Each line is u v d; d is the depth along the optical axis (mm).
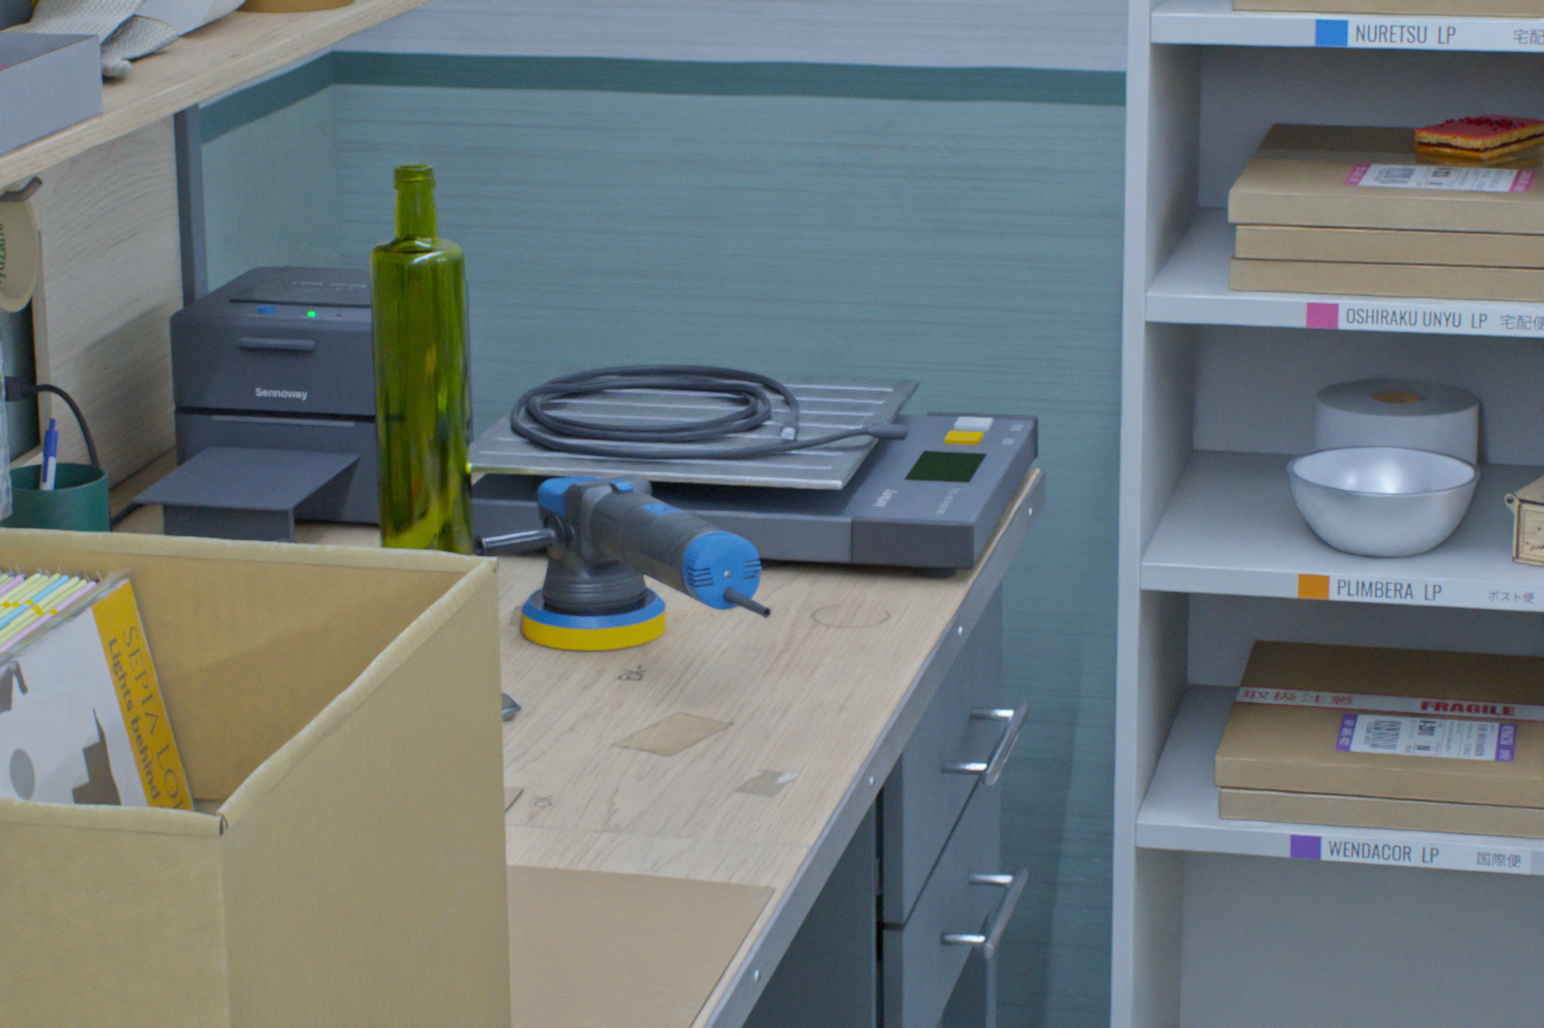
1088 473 3534
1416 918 3560
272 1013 1379
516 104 3562
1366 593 3086
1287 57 3371
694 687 2522
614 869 2193
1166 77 3131
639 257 3576
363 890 1476
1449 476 3194
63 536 1672
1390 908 3563
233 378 2895
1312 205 3034
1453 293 3026
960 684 2856
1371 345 3423
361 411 2879
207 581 1661
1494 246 3010
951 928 2873
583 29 3528
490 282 3616
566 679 2541
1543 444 3413
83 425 2809
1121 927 3208
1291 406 3455
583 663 2575
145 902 1329
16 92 2251
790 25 3483
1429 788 3141
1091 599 3567
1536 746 3194
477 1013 1636
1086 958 3666
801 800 2304
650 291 3582
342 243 3639
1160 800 3234
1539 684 3356
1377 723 3251
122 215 3020
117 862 1327
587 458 2817
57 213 2893
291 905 1393
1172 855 3496
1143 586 3127
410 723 1523
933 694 2597
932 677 2590
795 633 2638
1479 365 3406
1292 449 3465
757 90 3507
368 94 3592
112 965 1339
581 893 2147
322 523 2926
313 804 1411
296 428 2895
